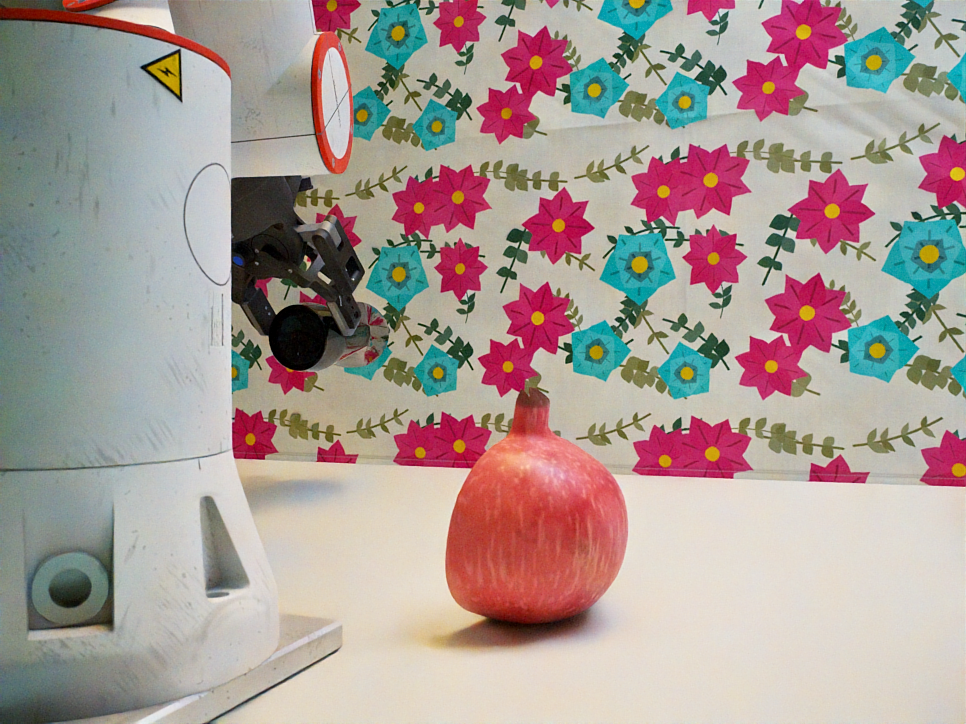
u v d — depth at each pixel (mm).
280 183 704
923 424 839
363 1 1041
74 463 290
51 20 288
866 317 856
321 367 787
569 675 350
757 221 890
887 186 848
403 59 1024
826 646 380
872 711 309
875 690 329
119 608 285
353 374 1048
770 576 503
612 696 328
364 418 1043
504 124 982
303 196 1070
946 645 378
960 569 511
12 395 285
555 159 962
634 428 934
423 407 1017
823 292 869
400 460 1028
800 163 876
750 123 892
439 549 582
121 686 281
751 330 893
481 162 991
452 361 1005
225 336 342
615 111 939
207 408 326
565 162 958
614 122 940
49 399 287
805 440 876
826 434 869
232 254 736
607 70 942
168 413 309
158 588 294
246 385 1099
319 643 366
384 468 1002
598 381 947
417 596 468
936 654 367
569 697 327
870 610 433
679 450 918
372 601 458
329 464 1041
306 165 534
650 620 422
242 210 684
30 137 286
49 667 272
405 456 1025
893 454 848
